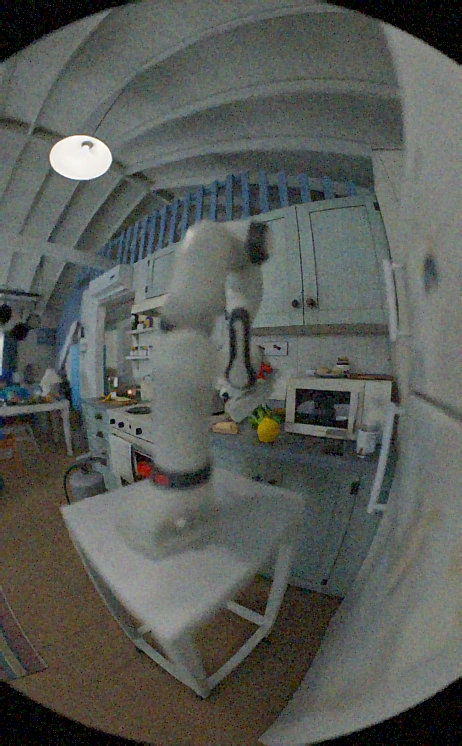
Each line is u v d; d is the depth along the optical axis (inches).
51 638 10.98
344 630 11.73
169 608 7.42
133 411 54.56
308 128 42.63
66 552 36.34
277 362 57.52
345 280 36.63
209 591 8.98
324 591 28.33
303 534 31.74
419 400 15.25
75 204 114.90
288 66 18.27
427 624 2.45
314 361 52.41
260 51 14.41
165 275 61.17
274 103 35.46
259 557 12.03
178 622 6.53
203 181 101.75
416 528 9.12
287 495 19.85
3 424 84.15
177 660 5.77
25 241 76.17
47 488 62.38
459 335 7.76
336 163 55.02
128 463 48.37
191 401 13.16
